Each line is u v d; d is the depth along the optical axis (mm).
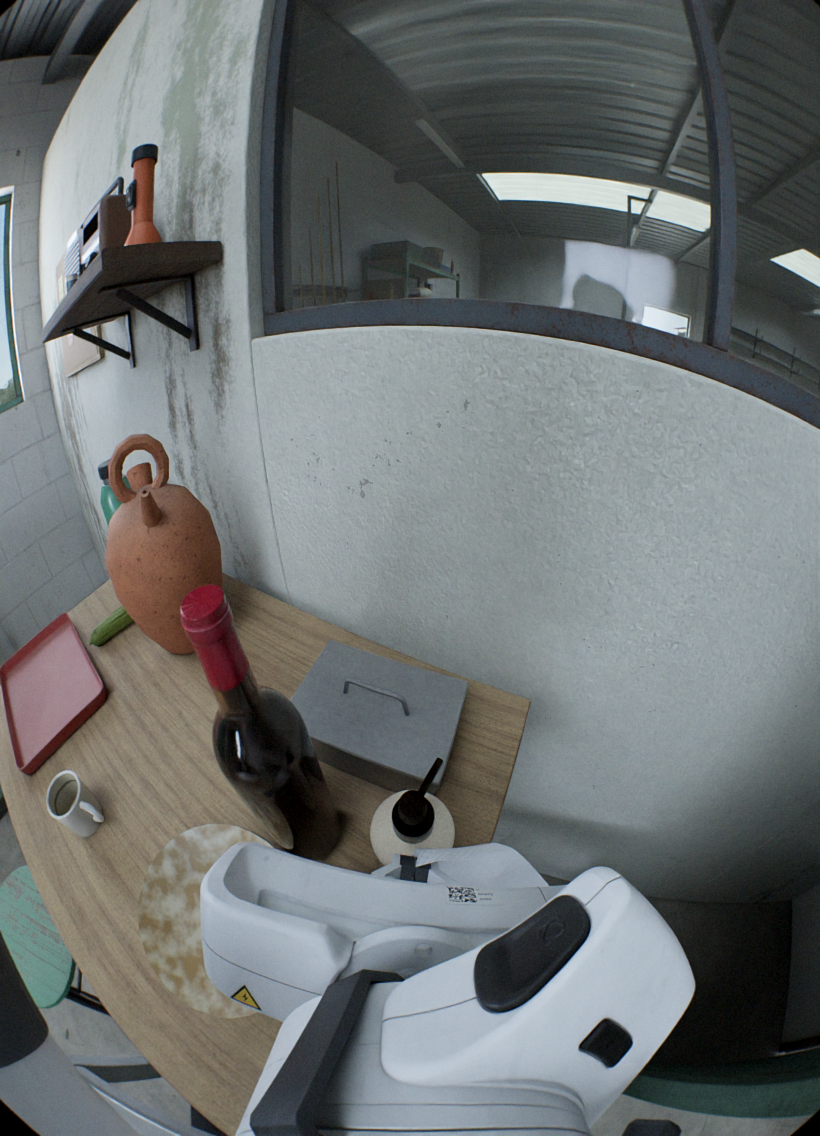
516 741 428
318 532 551
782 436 217
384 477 453
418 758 342
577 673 455
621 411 296
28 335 794
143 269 303
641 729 445
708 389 244
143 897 214
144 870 251
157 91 241
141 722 408
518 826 719
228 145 294
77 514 1308
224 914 85
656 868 598
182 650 504
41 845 210
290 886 123
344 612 611
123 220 316
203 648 170
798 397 206
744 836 433
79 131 309
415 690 412
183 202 364
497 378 338
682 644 363
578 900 61
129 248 259
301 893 120
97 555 1461
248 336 442
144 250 278
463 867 211
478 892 142
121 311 499
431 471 420
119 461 382
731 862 481
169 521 422
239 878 113
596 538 365
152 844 279
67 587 1300
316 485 510
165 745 388
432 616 524
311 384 435
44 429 1028
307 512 543
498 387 342
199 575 464
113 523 397
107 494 539
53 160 390
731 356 235
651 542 336
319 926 91
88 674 451
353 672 431
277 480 542
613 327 286
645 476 311
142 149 222
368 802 366
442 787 382
